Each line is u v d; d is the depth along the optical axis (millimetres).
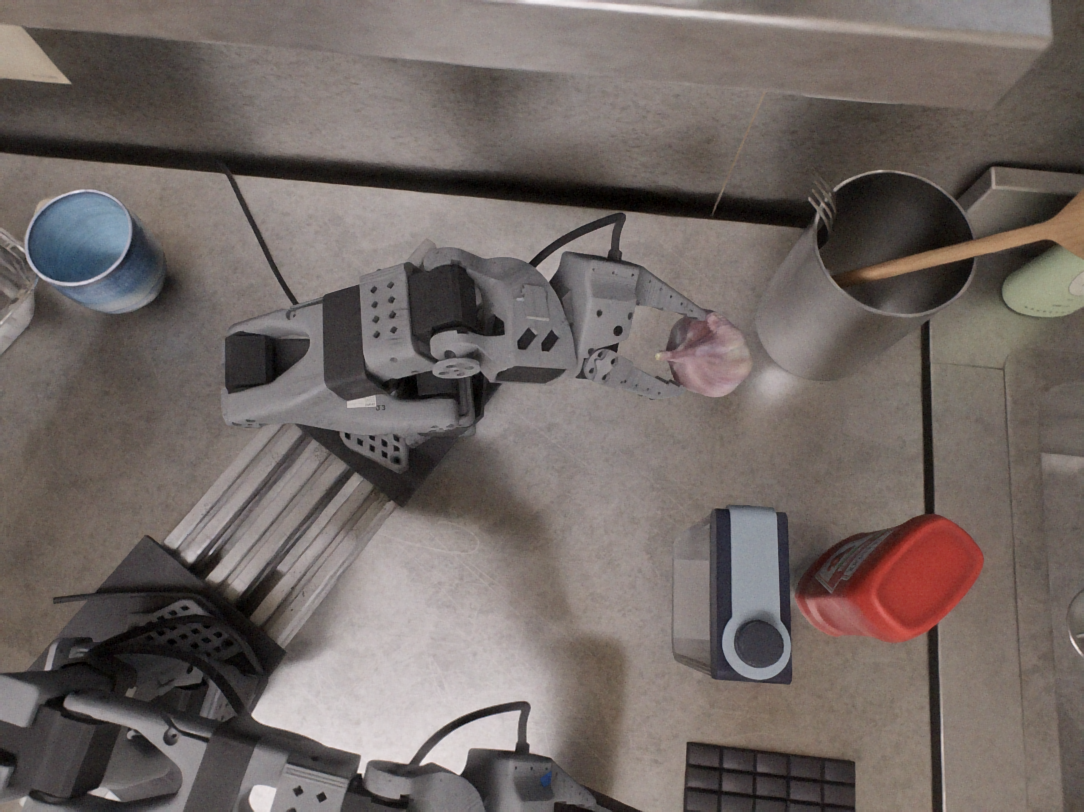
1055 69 493
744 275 674
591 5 208
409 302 376
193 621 441
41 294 676
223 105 630
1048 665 584
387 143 656
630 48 221
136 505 626
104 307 619
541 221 690
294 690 587
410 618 600
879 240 606
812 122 569
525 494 625
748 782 560
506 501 624
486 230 689
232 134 669
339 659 592
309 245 686
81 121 676
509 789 366
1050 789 561
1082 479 845
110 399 650
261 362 425
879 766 569
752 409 642
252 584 586
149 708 328
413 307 376
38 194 703
